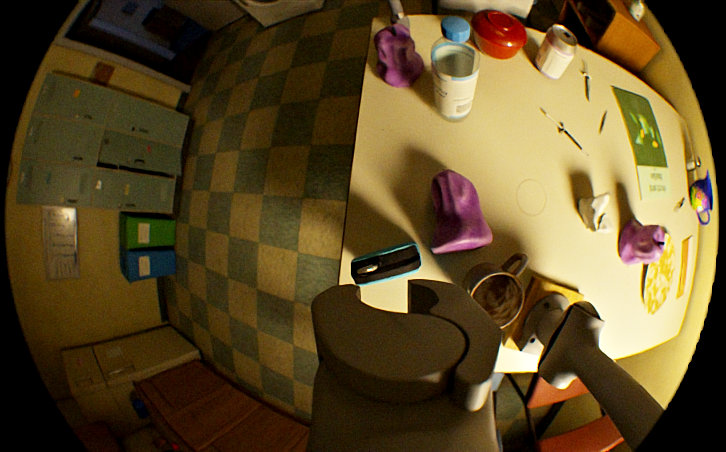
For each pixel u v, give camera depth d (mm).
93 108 656
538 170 322
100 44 900
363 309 100
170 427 676
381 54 326
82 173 708
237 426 978
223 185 1539
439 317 87
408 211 395
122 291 1352
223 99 1614
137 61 1864
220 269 1537
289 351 1336
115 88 963
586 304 194
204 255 1607
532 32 301
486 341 63
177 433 663
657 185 189
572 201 298
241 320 1470
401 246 298
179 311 1793
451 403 50
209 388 1251
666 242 166
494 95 345
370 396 57
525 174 331
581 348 159
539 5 797
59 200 509
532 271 323
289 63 1397
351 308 102
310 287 1287
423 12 1098
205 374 1404
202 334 1657
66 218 712
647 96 169
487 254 351
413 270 292
